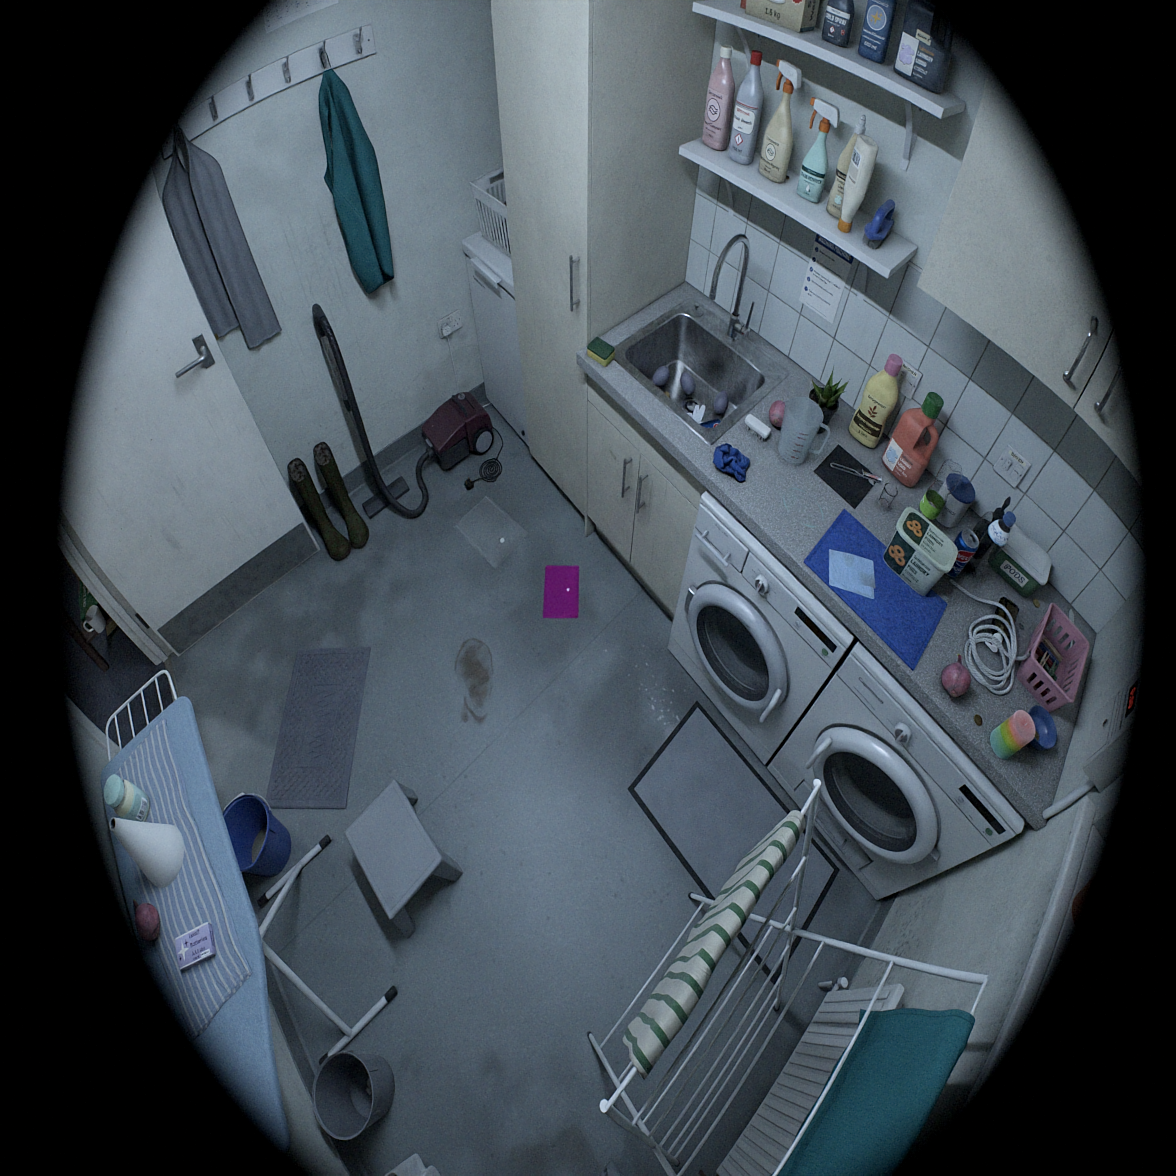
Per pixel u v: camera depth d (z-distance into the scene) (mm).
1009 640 1316
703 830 1930
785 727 1804
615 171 1554
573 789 2001
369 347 2371
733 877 1006
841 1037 1248
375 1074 1362
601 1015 1630
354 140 1763
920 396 1542
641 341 1921
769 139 1435
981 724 1193
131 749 1136
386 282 2216
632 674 2247
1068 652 1271
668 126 1605
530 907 1790
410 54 1809
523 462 2858
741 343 1920
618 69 1355
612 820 1948
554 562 2530
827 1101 864
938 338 1416
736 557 1605
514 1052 1566
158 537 1860
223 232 1619
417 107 1946
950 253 1049
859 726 1490
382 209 1972
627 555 2331
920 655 1285
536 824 1932
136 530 1771
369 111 1821
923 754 1303
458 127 2118
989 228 956
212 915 974
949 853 1370
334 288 2099
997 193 908
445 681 2206
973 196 953
